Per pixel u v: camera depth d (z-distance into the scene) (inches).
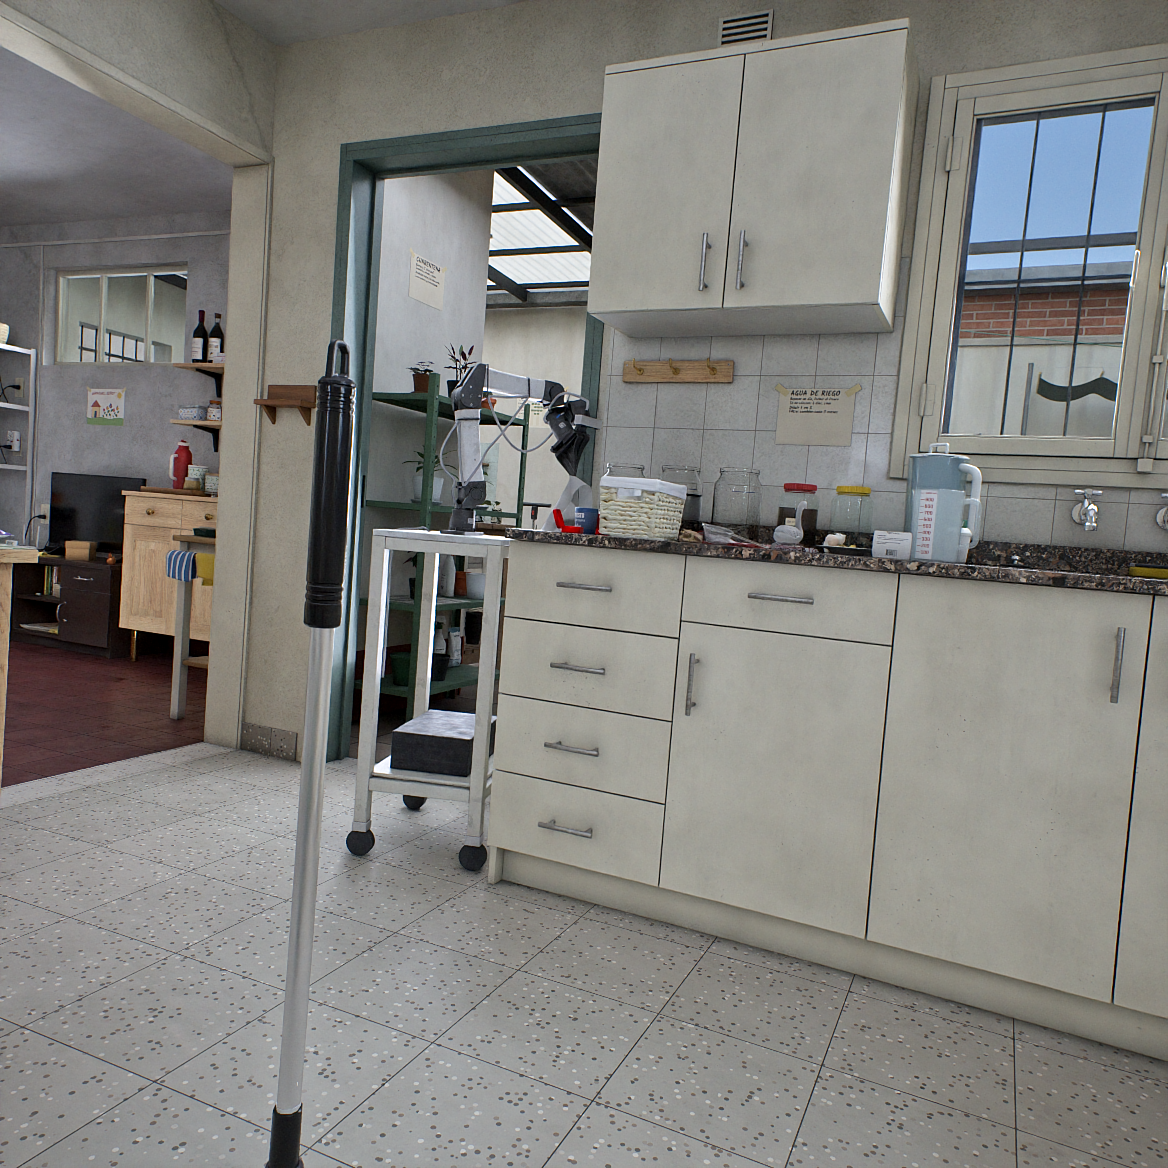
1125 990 67.03
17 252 226.08
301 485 126.44
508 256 247.46
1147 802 66.20
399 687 149.21
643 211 92.49
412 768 95.60
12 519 229.03
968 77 90.59
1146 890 66.35
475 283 175.65
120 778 114.10
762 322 93.88
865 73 83.55
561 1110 56.19
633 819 82.48
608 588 81.25
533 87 110.62
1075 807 68.03
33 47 99.94
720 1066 62.11
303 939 34.77
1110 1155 56.85
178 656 145.74
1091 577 66.45
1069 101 86.83
